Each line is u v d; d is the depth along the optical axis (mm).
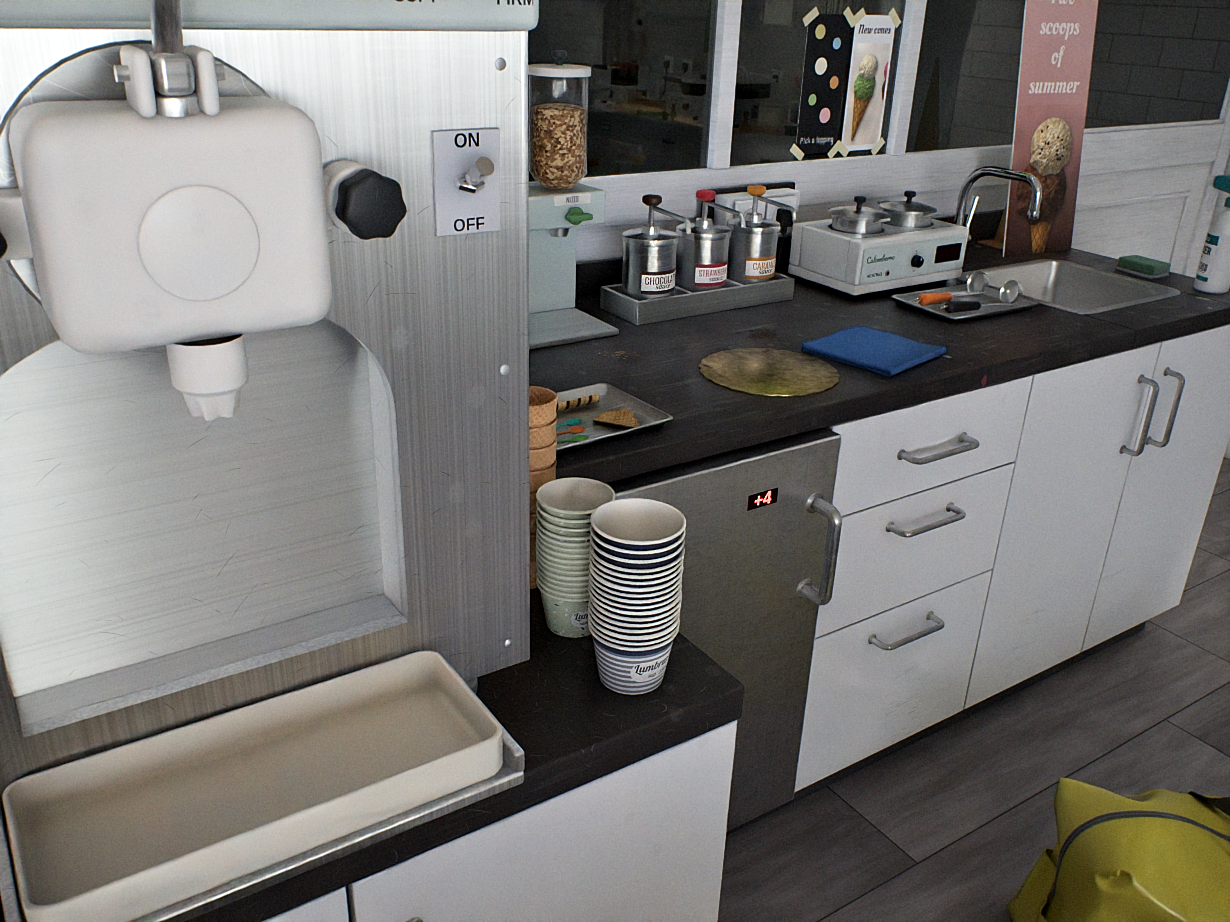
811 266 2300
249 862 665
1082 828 1687
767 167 2378
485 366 780
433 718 813
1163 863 1617
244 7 583
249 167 559
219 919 750
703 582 1617
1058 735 2381
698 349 1894
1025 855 2045
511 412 808
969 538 2045
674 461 1524
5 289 588
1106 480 2261
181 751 749
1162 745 2361
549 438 1059
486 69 696
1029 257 2645
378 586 860
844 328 2040
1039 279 2612
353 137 664
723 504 1577
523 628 897
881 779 2229
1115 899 1597
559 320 1986
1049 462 2105
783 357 1859
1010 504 2082
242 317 589
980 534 2061
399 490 781
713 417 1599
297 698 787
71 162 512
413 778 715
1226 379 2397
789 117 5188
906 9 2458
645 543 891
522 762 763
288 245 586
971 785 2221
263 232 576
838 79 2427
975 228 2800
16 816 692
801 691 1869
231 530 770
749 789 1892
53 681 738
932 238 2282
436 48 672
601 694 970
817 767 2046
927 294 2175
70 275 533
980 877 1991
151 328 564
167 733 739
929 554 1988
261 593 803
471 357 771
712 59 2225
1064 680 2573
